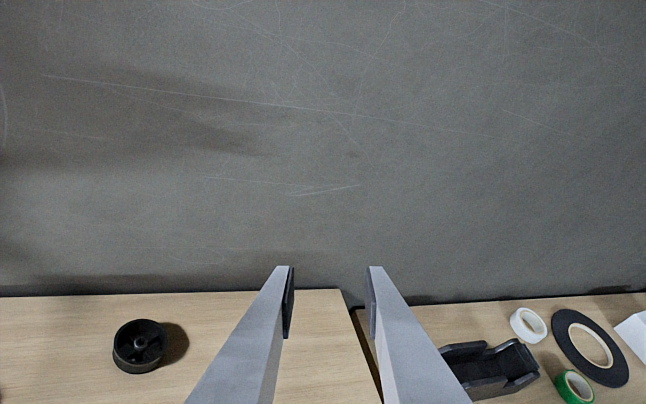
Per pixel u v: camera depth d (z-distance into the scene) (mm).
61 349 375
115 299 426
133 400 368
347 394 447
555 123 446
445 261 590
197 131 329
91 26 256
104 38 263
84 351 381
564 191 549
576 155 498
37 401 342
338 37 307
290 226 441
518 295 758
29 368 356
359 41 314
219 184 373
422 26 320
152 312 431
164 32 270
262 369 121
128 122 307
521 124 431
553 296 814
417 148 413
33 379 351
